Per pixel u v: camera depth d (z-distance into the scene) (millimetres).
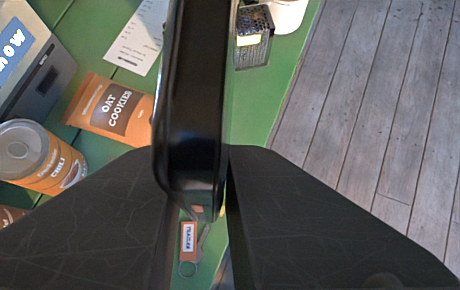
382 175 1253
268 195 77
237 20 72
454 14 1516
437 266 56
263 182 84
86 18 565
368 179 1246
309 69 1401
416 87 1384
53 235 60
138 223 64
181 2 51
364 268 55
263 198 76
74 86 522
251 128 505
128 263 54
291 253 57
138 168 89
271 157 100
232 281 1117
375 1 1531
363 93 1380
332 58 1422
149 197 74
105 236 60
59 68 487
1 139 376
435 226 1194
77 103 495
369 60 1423
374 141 1298
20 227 62
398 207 1214
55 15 566
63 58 487
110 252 56
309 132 1305
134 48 547
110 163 92
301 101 1349
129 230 62
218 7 50
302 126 1313
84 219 65
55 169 395
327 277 52
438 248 1168
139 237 60
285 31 544
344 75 1395
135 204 71
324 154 1276
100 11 571
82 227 63
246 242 60
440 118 1338
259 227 64
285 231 64
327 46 1442
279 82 532
